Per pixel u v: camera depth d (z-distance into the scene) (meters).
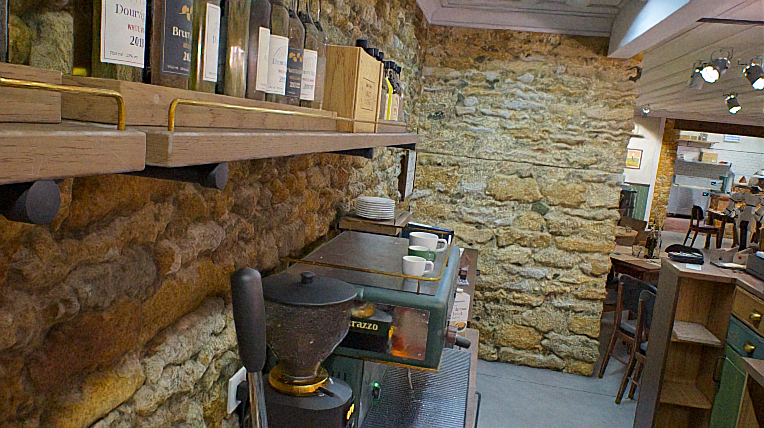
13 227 0.711
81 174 0.443
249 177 1.444
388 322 1.394
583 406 4.011
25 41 0.698
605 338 5.480
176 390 1.182
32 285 0.774
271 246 1.605
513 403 3.951
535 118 4.327
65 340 0.841
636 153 13.277
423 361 1.393
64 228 0.827
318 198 2.047
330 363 1.437
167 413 1.181
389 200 2.325
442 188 4.531
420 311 1.376
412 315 1.380
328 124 1.321
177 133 0.572
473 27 4.332
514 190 4.422
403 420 1.555
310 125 1.193
